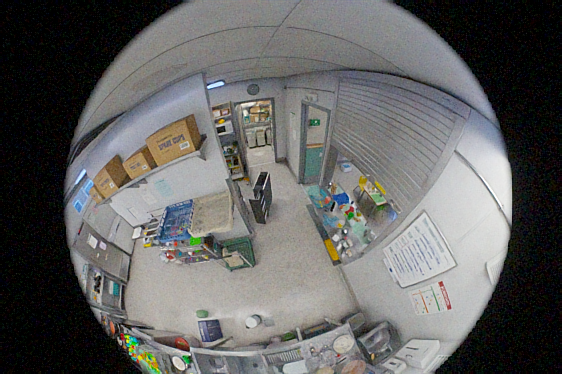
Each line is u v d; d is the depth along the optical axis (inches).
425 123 16.36
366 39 6.62
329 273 81.12
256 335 52.34
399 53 6.19
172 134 25.05
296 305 67.36
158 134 22.54
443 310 10.21
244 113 163.39
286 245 96.42
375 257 46.89
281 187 137.39
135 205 42.60
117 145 19.78
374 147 36.75
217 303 64.35
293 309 65.55
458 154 10.55
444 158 14.31
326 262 86.70
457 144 10.28
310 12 3.57
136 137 24.36
